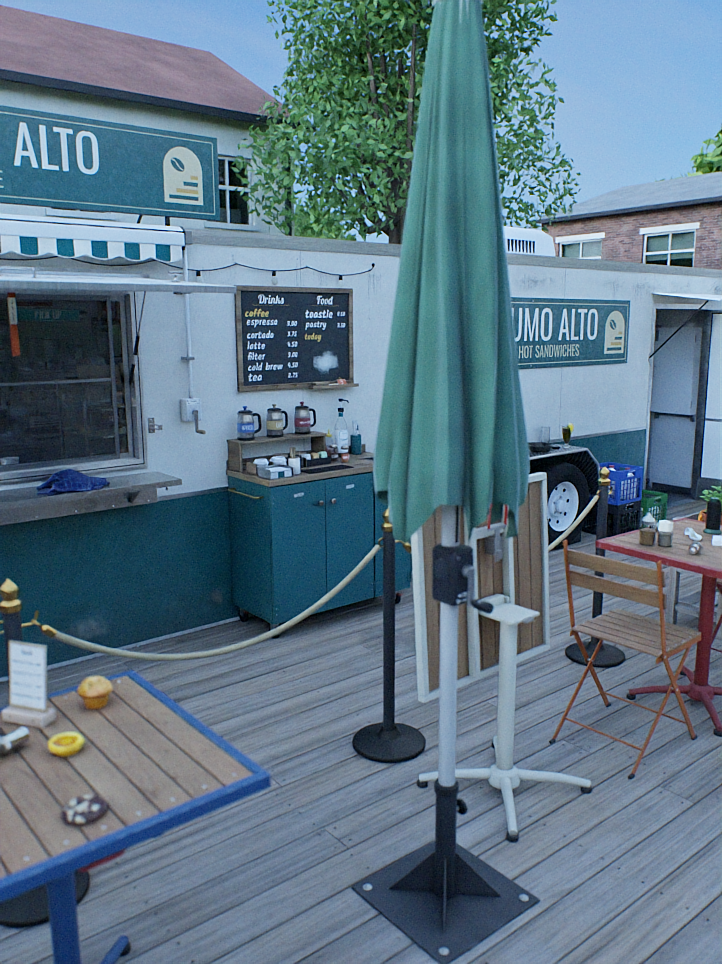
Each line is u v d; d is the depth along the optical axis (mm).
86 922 2299
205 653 2660
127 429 4120
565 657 4125
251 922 2298
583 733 3355
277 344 4571
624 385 6793
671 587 4523
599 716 3499
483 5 12102
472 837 2676
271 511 4178
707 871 2497
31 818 1561
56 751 1774
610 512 6383
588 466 6283
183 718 1963
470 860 2547
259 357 4510
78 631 4089
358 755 3196
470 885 2385
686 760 3138
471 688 3780
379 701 3657
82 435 3966
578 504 6195
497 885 2431
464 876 2381
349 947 2202
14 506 3431
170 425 4246
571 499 6212
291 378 4664
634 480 6416
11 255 3636
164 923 2294
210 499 4459
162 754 1795
